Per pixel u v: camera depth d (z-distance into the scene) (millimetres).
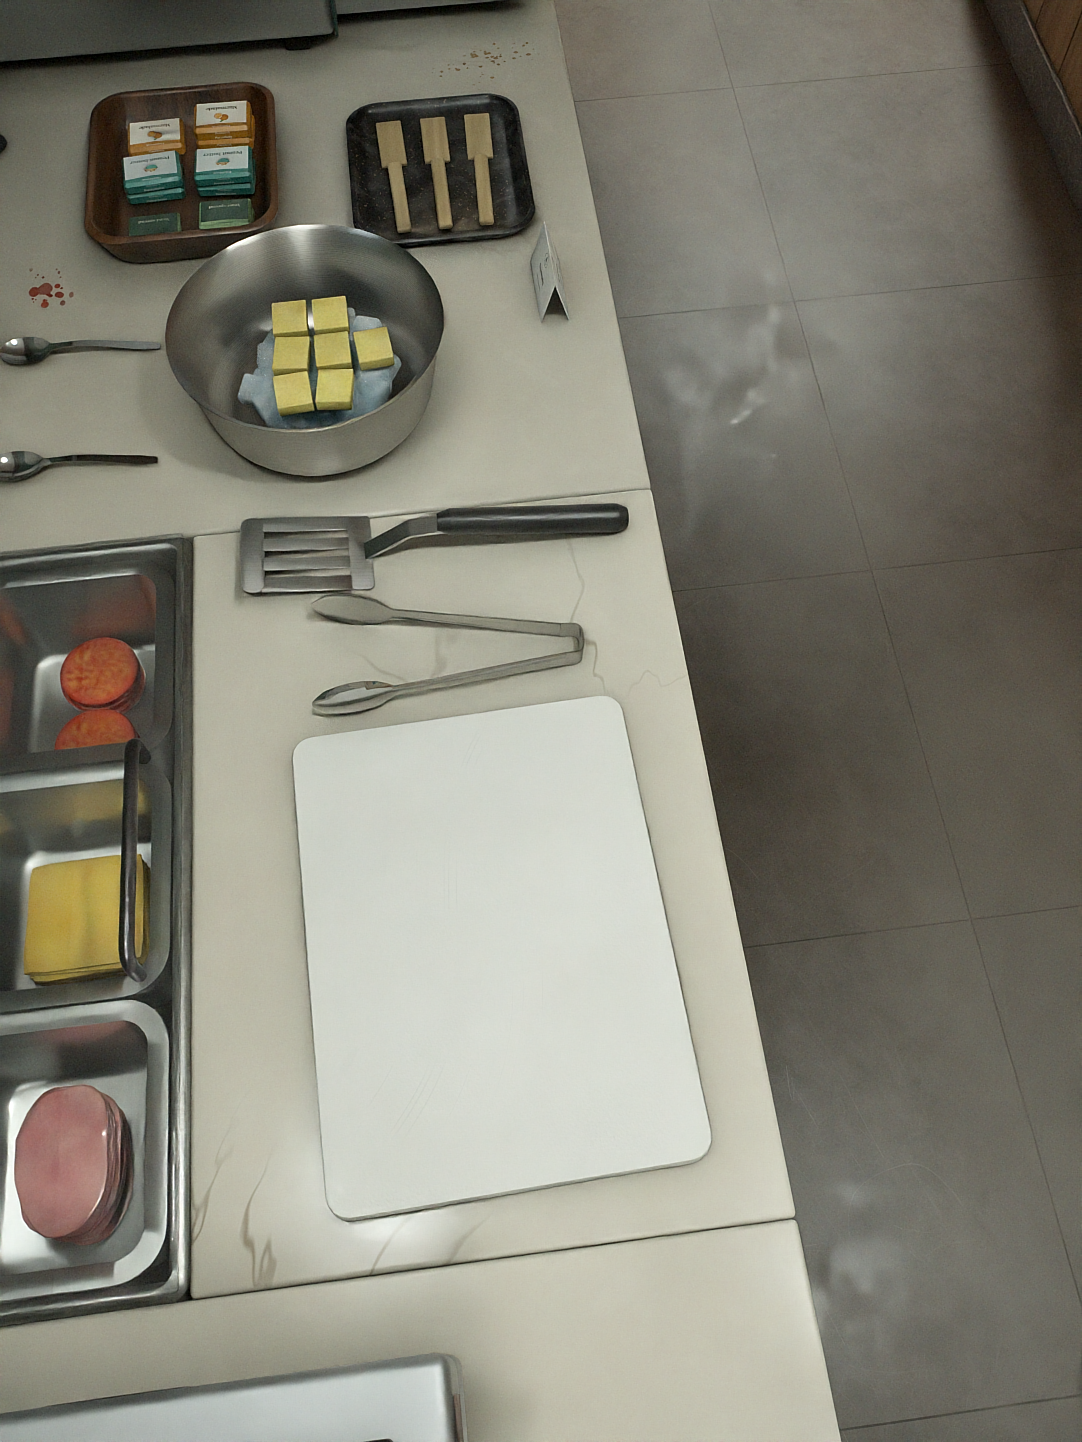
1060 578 2098
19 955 972
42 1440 635
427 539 1021
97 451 1063
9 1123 916
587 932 858
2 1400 745
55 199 1200
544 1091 810
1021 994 1784
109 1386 748
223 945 869
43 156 1227
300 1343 758
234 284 1067
